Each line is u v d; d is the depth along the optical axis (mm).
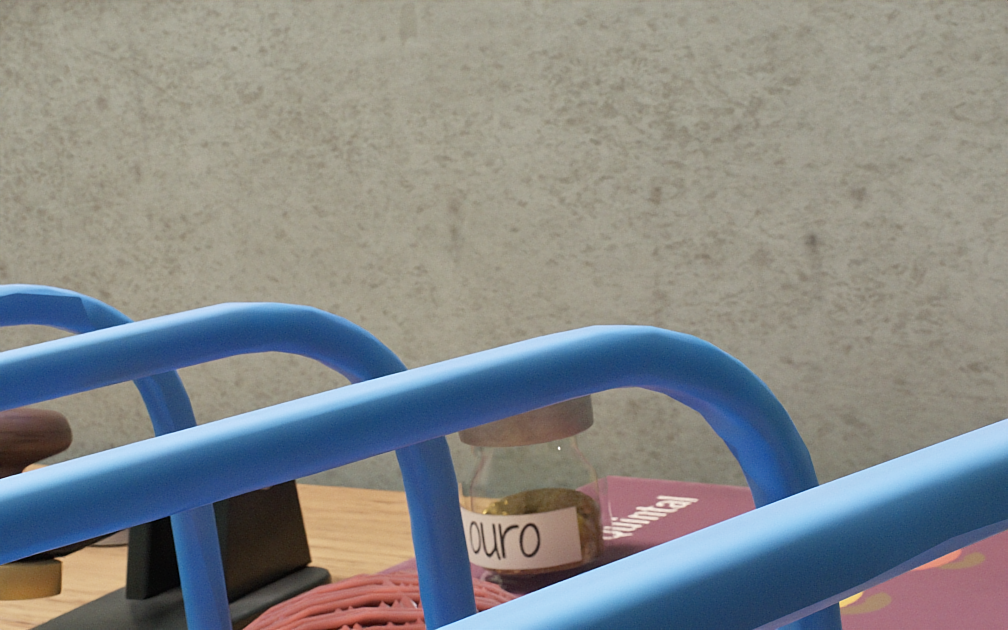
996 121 612
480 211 740
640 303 705
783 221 664
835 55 640
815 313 664
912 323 643
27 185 892
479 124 732
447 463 241
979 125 615
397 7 744
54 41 862
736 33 660
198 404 854
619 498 662
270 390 826
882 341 651
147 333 215
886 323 648
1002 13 603
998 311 624
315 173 786
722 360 188
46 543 145
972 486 119
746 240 674
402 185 760
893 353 649
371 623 371
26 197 894
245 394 835
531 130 718
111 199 860
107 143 855
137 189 849
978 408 635
